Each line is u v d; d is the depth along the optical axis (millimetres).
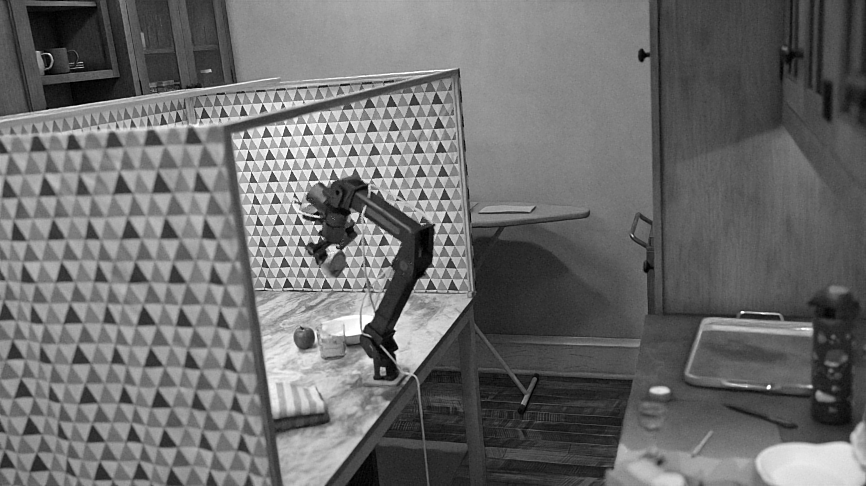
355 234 2190
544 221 3425
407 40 3782
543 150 3720
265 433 1450
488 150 3800
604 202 3696
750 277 1997
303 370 2242
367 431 1861
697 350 1820
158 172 1355
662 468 1370
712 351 1808
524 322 3970
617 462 1402
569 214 3429
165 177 1355
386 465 2808
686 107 1939
